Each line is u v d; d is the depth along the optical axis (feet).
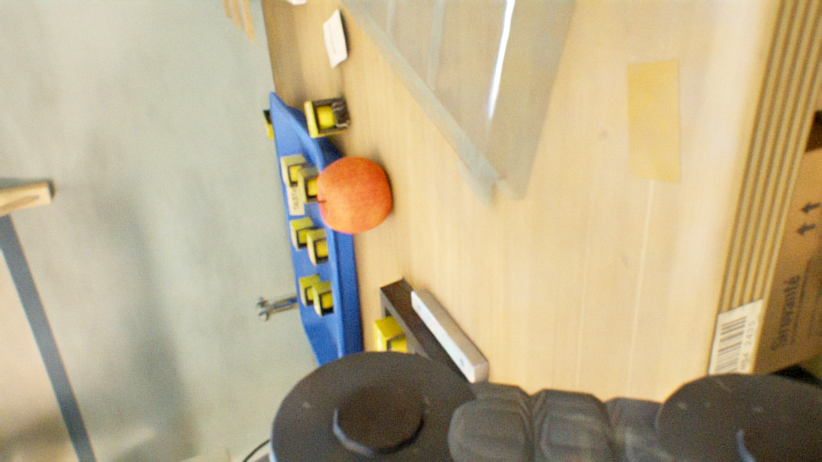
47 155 2.840
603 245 0.864
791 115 0.640
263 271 3.473
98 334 3.247
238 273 3.419
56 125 2.808
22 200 2.762
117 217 3.059
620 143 0.789
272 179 3.288
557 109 0.897
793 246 2.465
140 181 3.035
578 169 0.880
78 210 2.979
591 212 0.873
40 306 3.082
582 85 0.835
